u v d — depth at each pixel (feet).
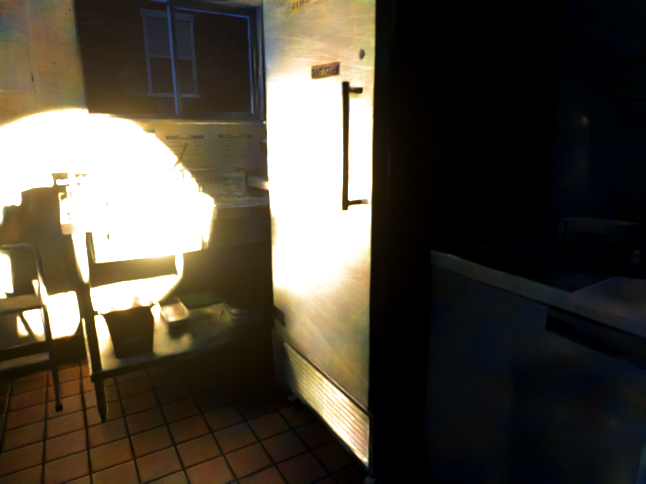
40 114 7.060
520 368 3.362
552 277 3.222
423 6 3.778
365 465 4.783
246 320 7.605
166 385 7.228
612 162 4.630
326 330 4.991
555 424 3.164
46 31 6.887
